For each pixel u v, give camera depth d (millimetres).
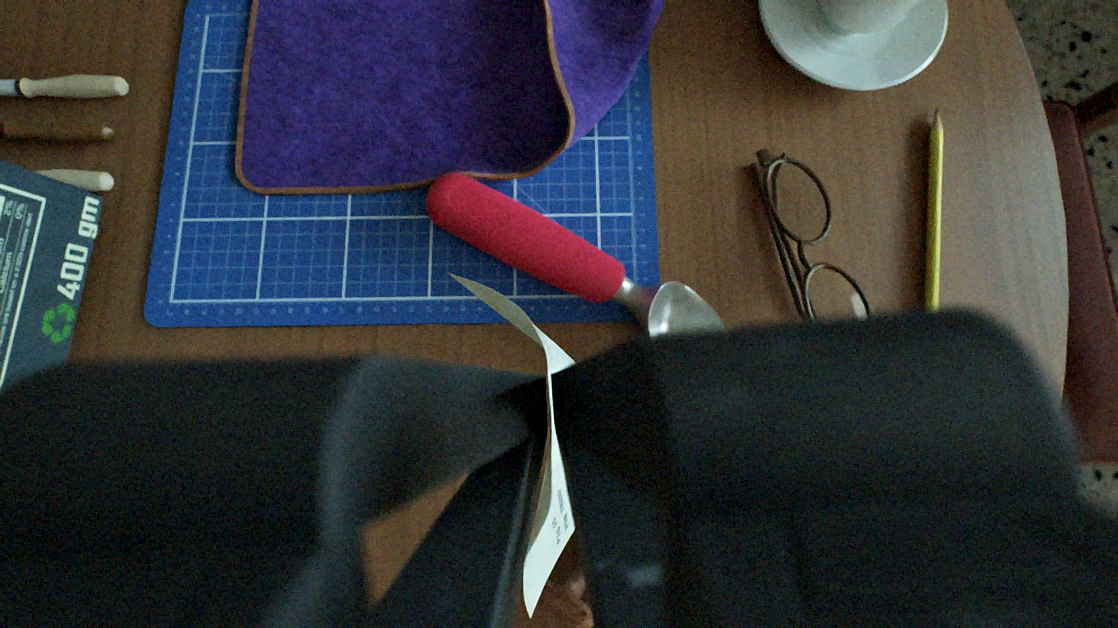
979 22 372
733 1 375
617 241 339
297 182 345
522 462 82
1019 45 368
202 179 348
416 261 337
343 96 356
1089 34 1220
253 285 334
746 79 364
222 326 330
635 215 343
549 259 312
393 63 361
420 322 329
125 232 343
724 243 341
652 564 64
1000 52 367
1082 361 599
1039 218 344
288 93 357
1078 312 612
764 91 362
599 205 344
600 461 50
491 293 167
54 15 374
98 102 361
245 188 346
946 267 338
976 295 335
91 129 344
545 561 132
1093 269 624
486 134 351
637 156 350
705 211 345
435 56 362
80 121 346
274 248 339
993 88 362
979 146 354
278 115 354
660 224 344
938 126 350
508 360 327
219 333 331
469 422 52
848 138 355
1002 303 334
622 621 57
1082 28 1223
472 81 358
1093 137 1172
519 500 75
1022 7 1234
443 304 332
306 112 354
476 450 54
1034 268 338
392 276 335
